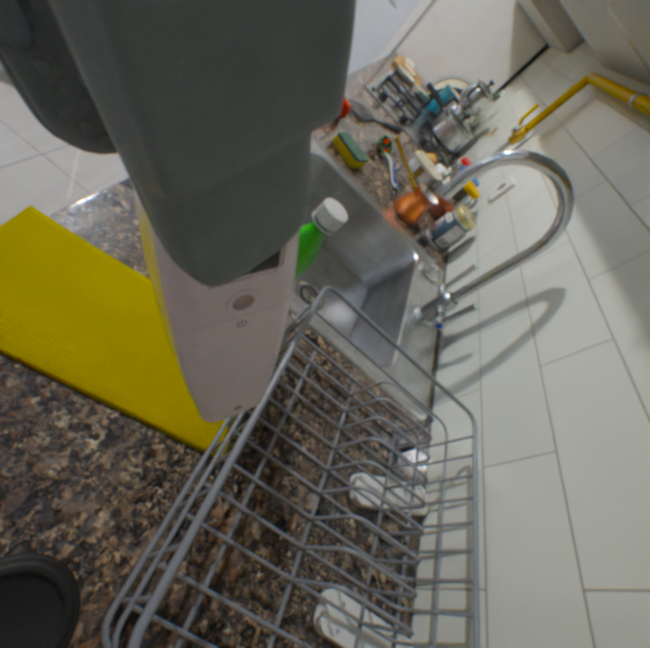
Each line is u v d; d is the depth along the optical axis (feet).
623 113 2.950
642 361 1.468
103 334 1.219
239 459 1.329
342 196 3.104
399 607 1.351
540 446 1.552
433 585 1.494
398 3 8.736
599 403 1.485
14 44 0.196
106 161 5.340
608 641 1.011
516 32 6.689
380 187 3.416
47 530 0.927
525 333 2.085
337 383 1.722
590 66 4.303
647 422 1.306
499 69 7.080
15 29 0.191
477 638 1.121
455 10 6.744
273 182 0.195
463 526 1.570
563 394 1.637
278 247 0.247
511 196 3.502
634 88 3.098
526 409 1.731
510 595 1.264
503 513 1.477
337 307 3.071
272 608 1.167
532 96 5.313
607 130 2.960
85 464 1.039
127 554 1.004
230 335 0.366
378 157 3.767
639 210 2.062
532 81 5.912
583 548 1.197
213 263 0.205
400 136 4.648
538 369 1.839
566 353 1.776
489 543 1.438
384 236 3.220
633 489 1.203
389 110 4.829
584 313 1.859
